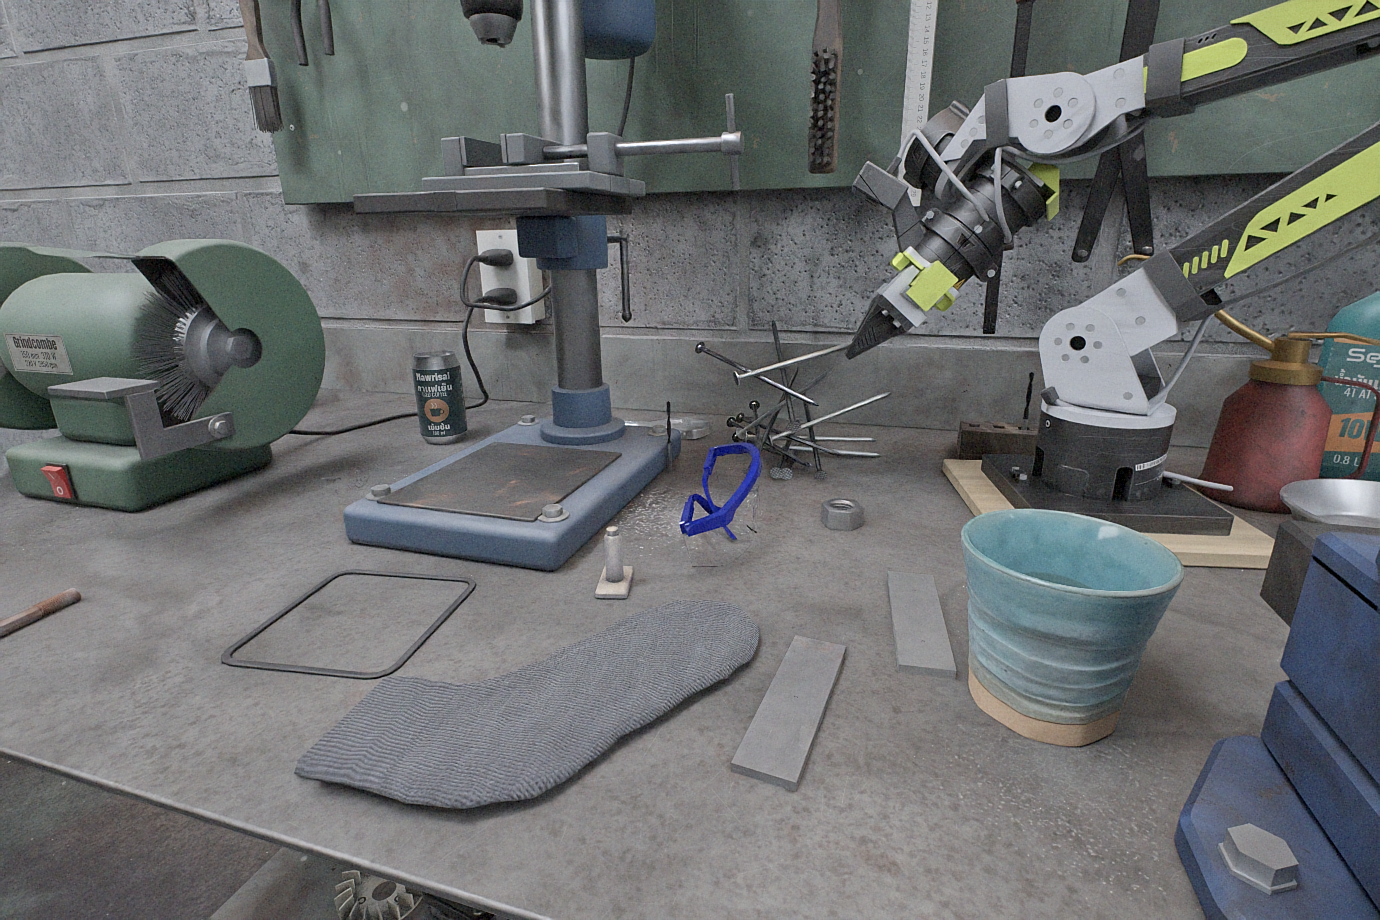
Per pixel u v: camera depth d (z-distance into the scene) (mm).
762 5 723
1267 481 570
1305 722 264
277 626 424
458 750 300
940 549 516
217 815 286
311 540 545
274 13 896
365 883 997
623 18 648
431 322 1010
